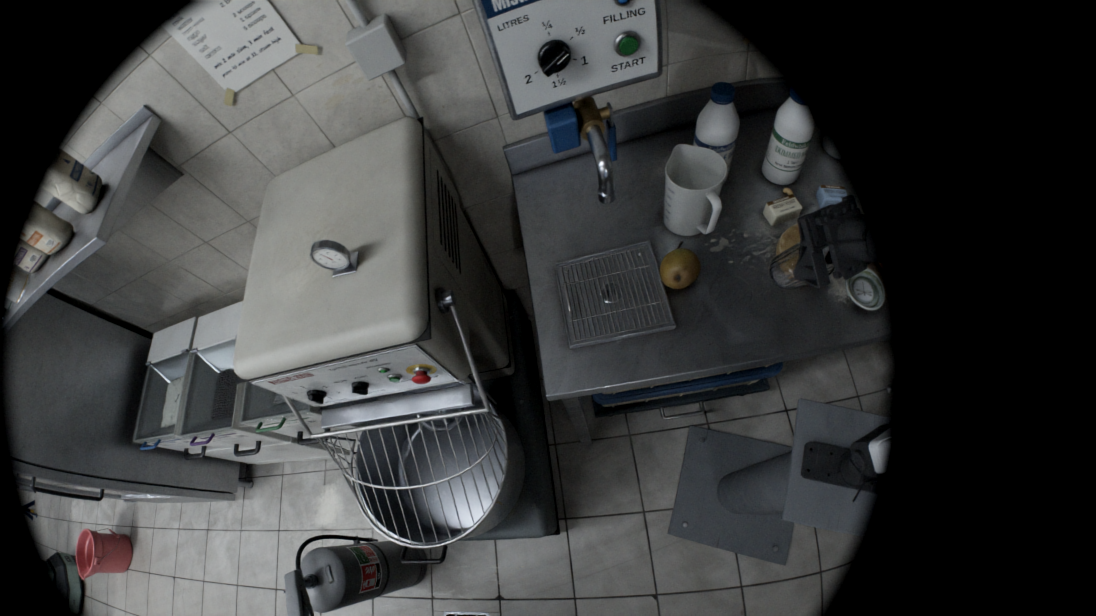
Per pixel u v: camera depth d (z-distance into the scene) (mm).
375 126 900
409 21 681
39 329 1265
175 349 1549
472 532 1017
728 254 754
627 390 1267
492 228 1261
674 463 1445
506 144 969
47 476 1213
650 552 1380
